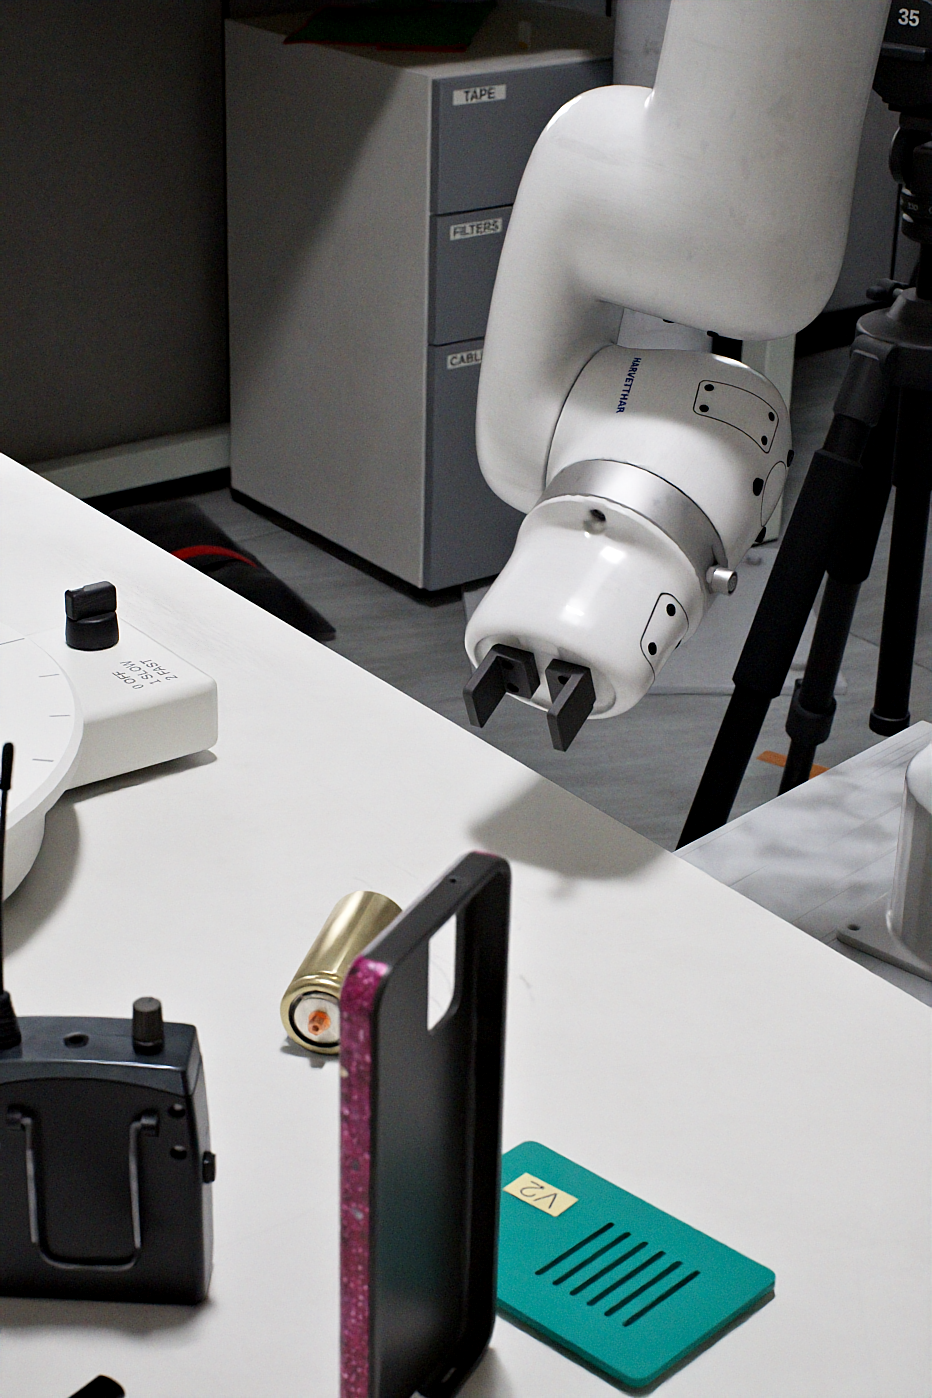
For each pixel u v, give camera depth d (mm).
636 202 902
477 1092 645
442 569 3045
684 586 907
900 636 1746
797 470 3579
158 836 942
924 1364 675
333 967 804
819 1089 797
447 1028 623
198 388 3401
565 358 951
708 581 918
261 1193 739
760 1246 721
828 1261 716
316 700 1057
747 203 887
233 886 909
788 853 1153
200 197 3295
